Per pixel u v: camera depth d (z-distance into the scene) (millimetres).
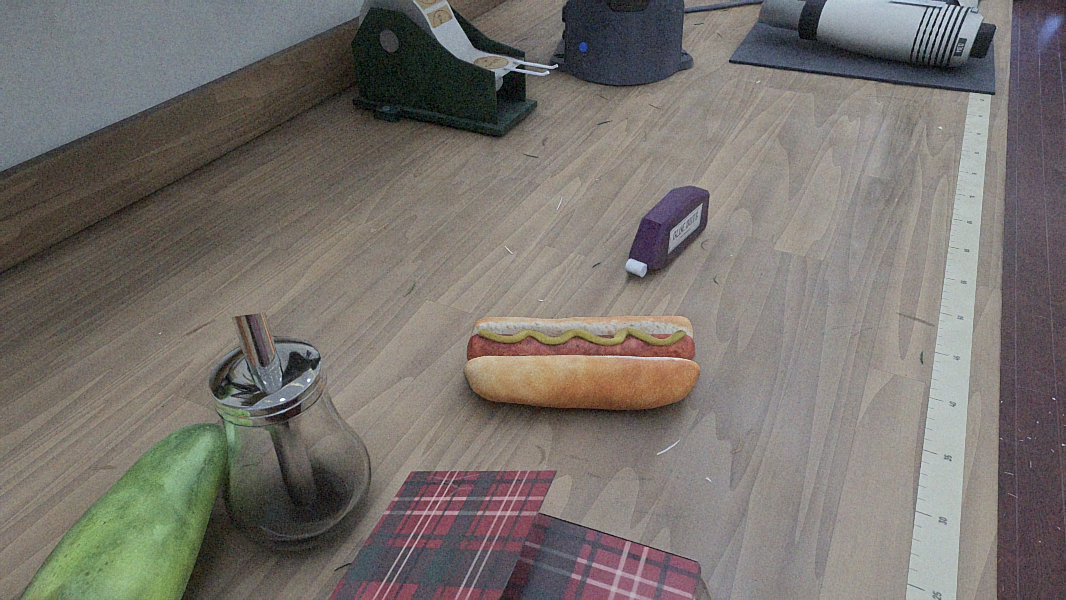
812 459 455
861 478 443
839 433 471
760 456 457
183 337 555
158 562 341
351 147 807
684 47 1046
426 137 825
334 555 406
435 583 289
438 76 820
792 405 491
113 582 328
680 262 625
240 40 800
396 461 457
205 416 490
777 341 542
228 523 424
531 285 601
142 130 701
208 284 608
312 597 387
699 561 400
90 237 667
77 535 351
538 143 810
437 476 347
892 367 519
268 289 601
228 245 654
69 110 658
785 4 1014
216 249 649
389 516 336
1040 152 2740
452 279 609
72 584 327
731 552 404
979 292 586
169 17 720
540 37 1089
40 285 610
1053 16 3957
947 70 947
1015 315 1997
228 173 761
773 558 401
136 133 696
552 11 1189
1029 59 3478
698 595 384
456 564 293
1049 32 3763
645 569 318
